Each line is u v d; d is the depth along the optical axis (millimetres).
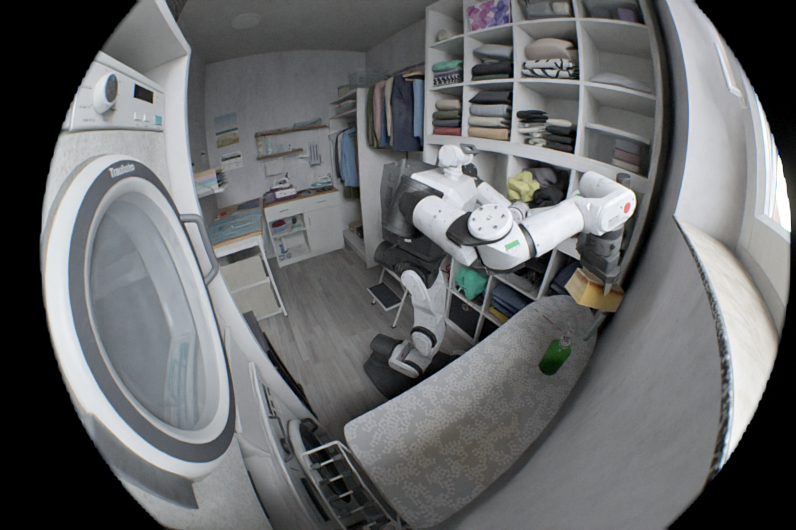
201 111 1455
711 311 71
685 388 65
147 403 184
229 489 118
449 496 312
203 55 1035
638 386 165
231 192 2247
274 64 1837
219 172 1321
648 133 642
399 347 1367
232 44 1142
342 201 3210
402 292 2378
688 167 253
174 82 212
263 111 2073
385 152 2267
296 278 2526
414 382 1313
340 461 922
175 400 176
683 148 276
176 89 227
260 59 1690
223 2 456
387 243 1024
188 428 148
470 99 1132
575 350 665
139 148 157
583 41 518
